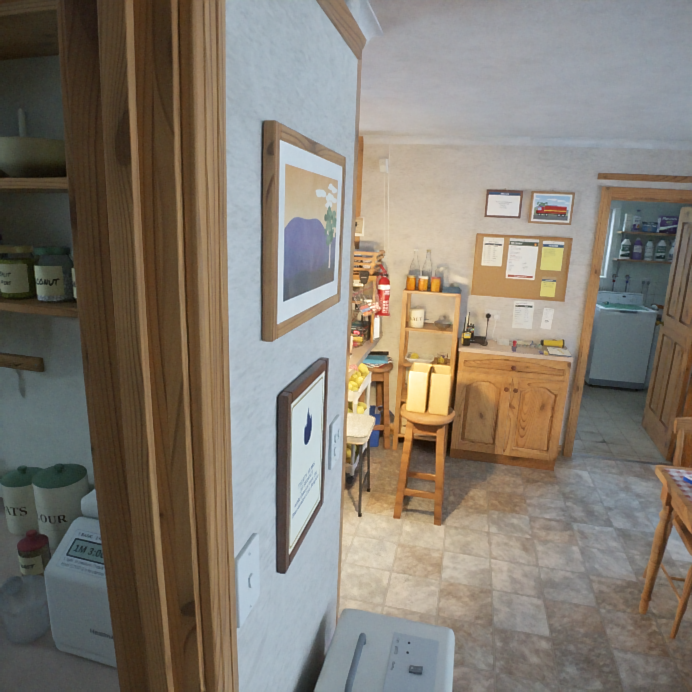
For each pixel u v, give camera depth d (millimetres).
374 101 2687
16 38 1040
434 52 1857
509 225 3737
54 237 1276
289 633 1010
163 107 468
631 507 3288
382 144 3823
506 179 3670
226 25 542
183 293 514
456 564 2691
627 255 5883
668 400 4075
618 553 2808
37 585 1181
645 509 3266
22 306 1164
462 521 3090
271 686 923
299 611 1071
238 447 684
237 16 564
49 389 1393
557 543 2892
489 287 3866
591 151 3492
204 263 514
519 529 3021
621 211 5918
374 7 1476
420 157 3779
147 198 493
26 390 1416
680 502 1951
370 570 2624
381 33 1669
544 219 3654
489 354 3654
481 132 3461
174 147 475
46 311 1150
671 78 1987
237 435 677
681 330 3946
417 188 3835
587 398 5409
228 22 545
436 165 3764
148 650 622
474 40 1711
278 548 876
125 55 453
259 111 647
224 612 641
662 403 4201
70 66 481
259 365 731
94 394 564
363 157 3878
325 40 882
